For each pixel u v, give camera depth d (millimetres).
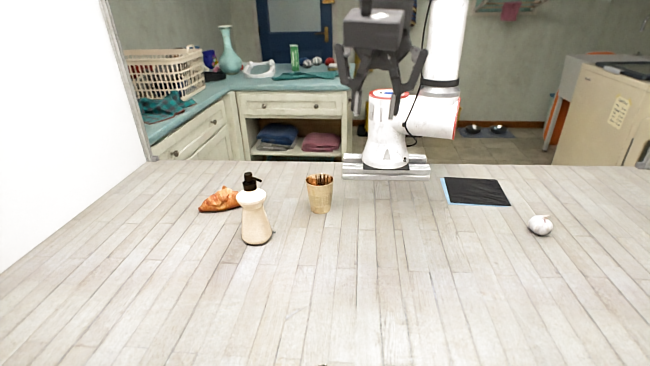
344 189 1065
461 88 3888
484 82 3832
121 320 649
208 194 1058
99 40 1043
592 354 566
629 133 1984
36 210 851
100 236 883
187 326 634
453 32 880
